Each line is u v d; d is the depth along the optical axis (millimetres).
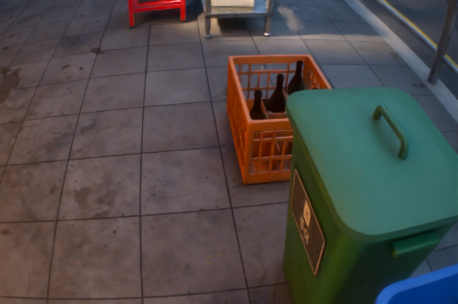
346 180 595
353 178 596
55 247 1110
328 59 2065
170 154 1451
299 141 705
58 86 1779
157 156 1440
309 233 777
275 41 2185
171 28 2272
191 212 1257
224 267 1113
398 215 550
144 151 1456
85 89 1758
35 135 1499
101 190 1301
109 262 1094
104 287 1029
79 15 2480
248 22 2373
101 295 1009
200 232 1201
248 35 2226
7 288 971
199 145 1495
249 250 1162
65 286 1013
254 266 1120
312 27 2381
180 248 1153
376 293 794
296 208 854
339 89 792
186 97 1725
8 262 1040
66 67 1918
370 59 2115
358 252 607
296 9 2607
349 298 769
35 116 1596
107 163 1399
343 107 728
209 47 2090
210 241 1179
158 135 1527
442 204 567
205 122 1599
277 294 1054
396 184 585
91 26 2318
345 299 767
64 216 1204
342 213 560
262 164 1407
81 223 1190
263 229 1222
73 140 1485
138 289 1037
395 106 746
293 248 943
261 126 1185
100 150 1449
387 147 649
